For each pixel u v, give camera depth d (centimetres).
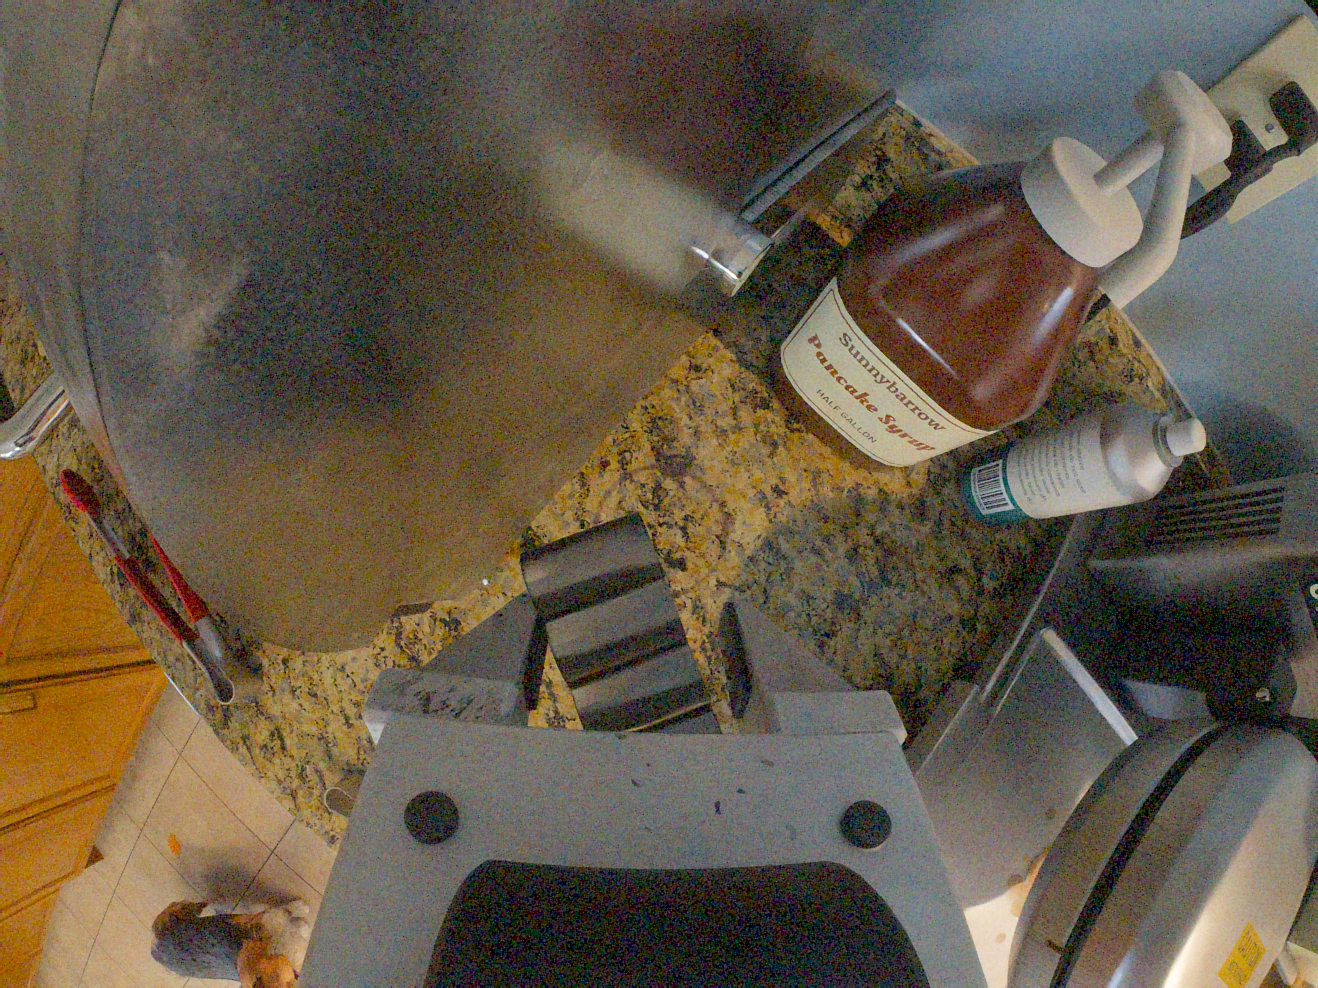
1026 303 16.1
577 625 9.8
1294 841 10.7
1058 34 14.5
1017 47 16.9
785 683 9.1
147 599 25.6
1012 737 29.0
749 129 10.4
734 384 33.1
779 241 25.1
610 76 5.5
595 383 17.8
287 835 107.6
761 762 6.0
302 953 86.9
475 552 20.4
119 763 87.8
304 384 5.6
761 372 33.3
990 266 16.1
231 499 5.6
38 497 43.3
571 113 5.7
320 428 6.5
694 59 6.5
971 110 22.6
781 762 6.0
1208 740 15.7
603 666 9.8
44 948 84.3
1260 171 9.5
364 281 5.2
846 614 32.5
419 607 23.2
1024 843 28.5
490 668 8.8
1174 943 10.3
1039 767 29.1
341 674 29.1
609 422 24.7
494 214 6.3
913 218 17.8
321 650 11.9
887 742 6.4
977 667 33.2
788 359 29.3
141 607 27.6
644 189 9.2
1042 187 13.1
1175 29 9.5
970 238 16.0
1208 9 7.3
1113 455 20.2
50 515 45.4
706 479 32.3
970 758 28.6
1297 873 10.8
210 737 107.5
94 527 25.7
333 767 28.4
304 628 10.2
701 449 32.5
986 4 15.7
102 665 69.8
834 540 32.8
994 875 28.1
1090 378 29.9
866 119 19.3
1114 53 13.1
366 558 11.0
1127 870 14.0
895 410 24.6
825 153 18.8
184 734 106.4
